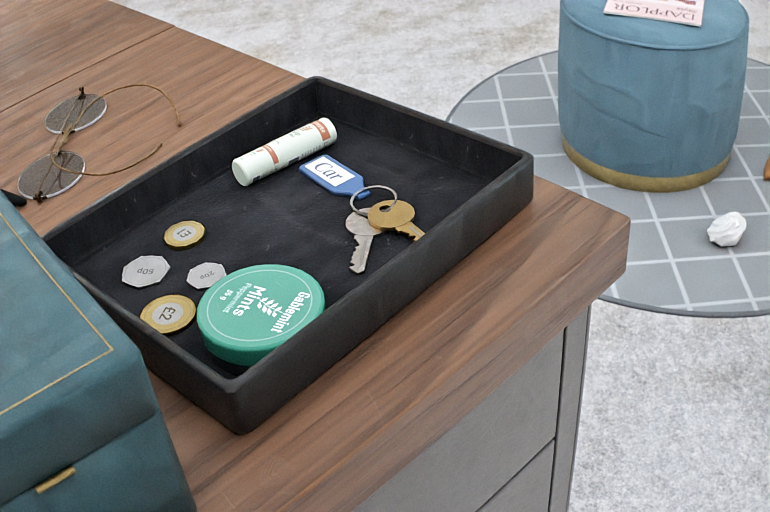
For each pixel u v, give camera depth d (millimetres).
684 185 2017
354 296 418
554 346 523
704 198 1998
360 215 504
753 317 1693
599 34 1857
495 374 449
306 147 549
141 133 611
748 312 1697
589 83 1943
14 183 577
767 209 1948
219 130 544
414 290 452
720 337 1661
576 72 1969
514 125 2296
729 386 1562
